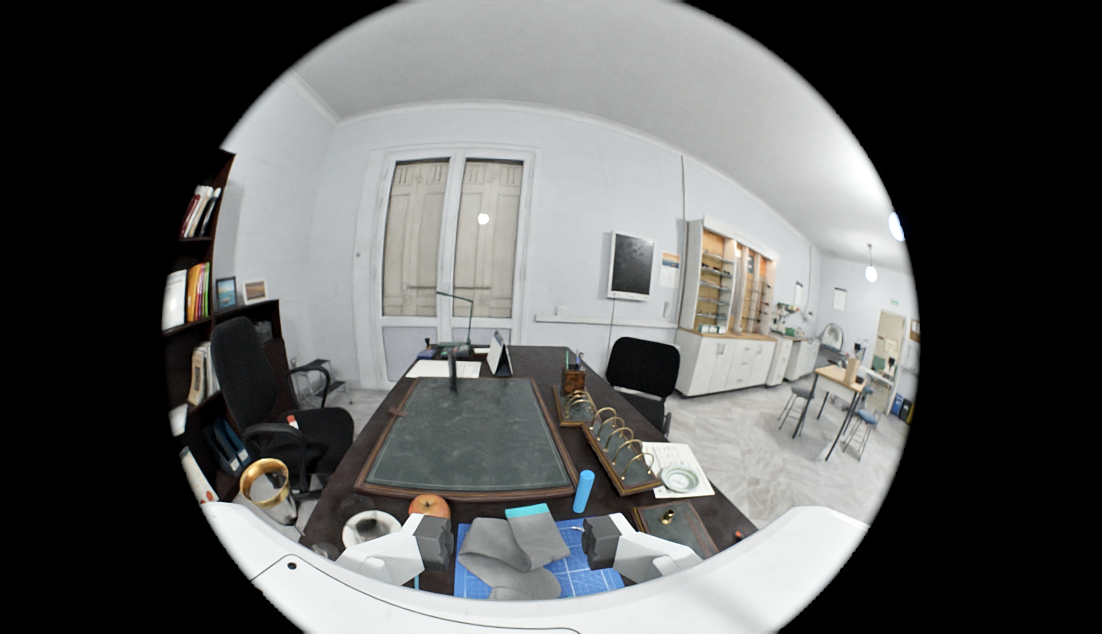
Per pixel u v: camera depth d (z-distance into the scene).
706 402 2.447
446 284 2.056
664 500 0.403
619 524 0.071
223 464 0.445
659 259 2.414
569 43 0.773
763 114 0.812
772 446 1.482
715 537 0.282
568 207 2.105
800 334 2.890
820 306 3.522
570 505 0.406
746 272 2.677
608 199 2.145
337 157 1.447
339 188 1.577
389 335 2.097
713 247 2.466
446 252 1.990
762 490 1.038
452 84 1.239
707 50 0.449
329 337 1.957
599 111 1.680
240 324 0.503
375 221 1.778
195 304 0.328
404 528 0.061
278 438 0.615
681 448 0.577
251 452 0.372
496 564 0.265
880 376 1.082
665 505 0.372
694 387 2.429
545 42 0.777
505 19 0.510
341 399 1.883
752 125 1.048
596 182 2.076
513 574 0.250
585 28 0.586
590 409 0.758
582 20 0.504
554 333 2.410
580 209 2.129
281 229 1.174
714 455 1.520
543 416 0.707
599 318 2.418
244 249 0.790
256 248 0.926
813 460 1.115
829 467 0.935
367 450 0.468
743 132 1.225
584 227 2.185
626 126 1.859
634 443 0.610
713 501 0.374
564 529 0.347
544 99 1.568
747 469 1.285
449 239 1.964
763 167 1.624
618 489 0.413
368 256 1.851
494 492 0.412
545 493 0.421
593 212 2.158
